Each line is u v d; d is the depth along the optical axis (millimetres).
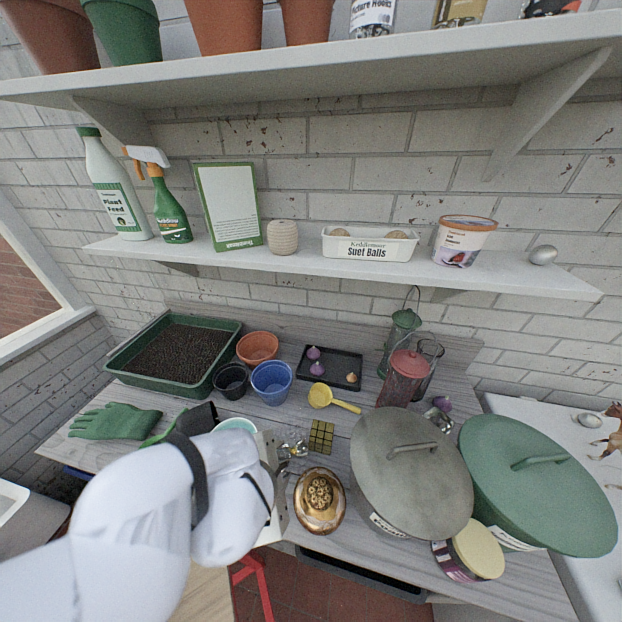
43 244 923
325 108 464
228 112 507
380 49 274
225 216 518
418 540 427
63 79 374
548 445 383
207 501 209
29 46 394
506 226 513
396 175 504
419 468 350
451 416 628
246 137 528
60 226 840
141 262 853
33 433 966
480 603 366
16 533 666
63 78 374
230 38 336
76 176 697
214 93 417
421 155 473
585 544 293
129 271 899
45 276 955
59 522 773
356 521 450
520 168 450
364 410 646
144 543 154
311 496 426
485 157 452
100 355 1195
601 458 541
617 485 494
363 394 689
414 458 361
